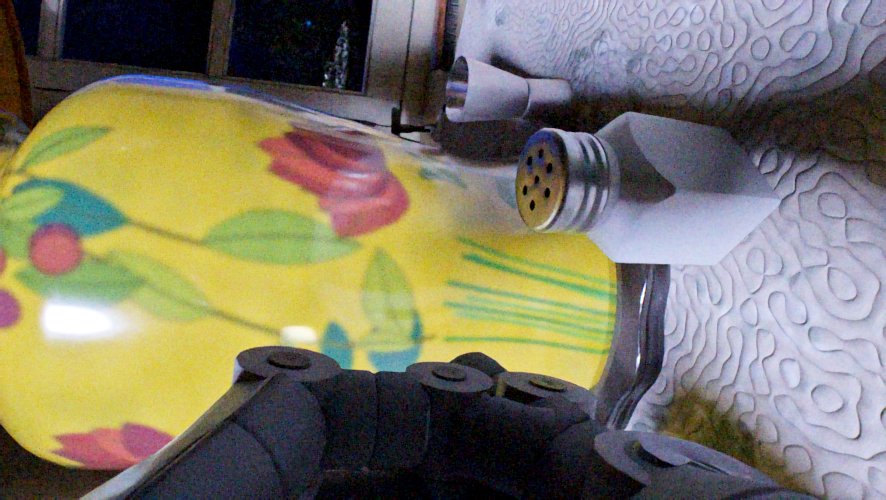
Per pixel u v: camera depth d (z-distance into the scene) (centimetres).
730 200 17.6
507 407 7.6
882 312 14.4
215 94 23.2
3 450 81.2
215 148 20.2
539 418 7.2
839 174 16.1
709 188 17.4
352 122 26.9
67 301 16.7
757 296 18.8
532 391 8.3
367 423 7.4
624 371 23.1
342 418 7.3
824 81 16.9
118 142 19.2
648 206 17.4
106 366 17.1
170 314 17.5
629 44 28.8
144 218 18.0
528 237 24.4
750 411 18.4
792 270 17.5
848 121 16.0
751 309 19.0
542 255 24.1
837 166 16.2
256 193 19.8
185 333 17.6
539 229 18.6
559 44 37.0
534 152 19.4
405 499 8.0
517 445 7.0
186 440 5.3
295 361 7.8
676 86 24.7
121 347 17.1
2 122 25.0
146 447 18.8
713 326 20.8
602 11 31.8
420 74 122.6
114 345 17.0
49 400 17.0
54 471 81.1
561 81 35.3
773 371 17.7
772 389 17.6
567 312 23.5
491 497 7.9
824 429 15.7
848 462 14.9
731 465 5.1
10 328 16.4
